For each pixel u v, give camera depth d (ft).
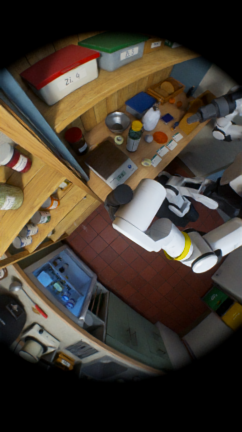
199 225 4.667
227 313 2.740
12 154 0.876
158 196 0.662
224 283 3.532
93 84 0.749
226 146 2.419
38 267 2.439
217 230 0.937
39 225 2.215
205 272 4.513
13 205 1.051
